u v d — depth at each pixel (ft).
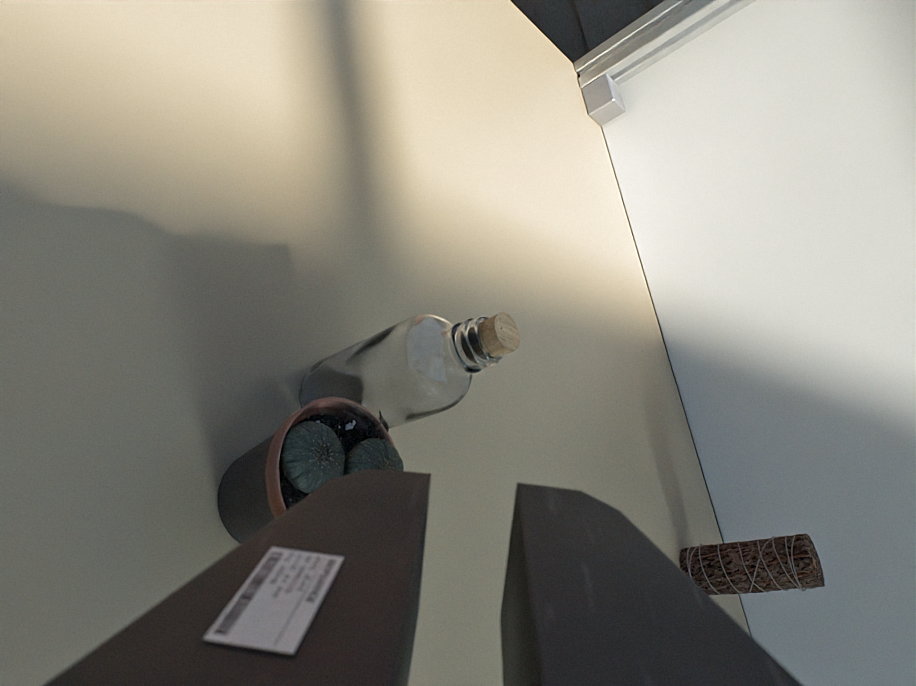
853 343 1.849
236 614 0.197
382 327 1.033
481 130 1.591
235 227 0.857
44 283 0.638
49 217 0.664
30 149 0.672
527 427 1.293
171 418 0.697
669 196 2.275
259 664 0.178
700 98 2.242
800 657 1.847
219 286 0.805
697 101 2.248
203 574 0.216
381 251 1.098
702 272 2.165
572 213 1.917
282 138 0.991
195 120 0.864
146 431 0.670
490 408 1.208
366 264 1.054
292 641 0.187
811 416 1.898
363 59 1.258
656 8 2.255
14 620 0.532
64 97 0.722
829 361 1.884
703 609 0.222
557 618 0.209
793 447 1.920
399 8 1.454
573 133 2.185
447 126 1.451
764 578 1.543
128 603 0.603
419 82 1.413
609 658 0.193
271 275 0.880
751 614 1.944
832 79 1.969
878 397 1.795
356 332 0.979
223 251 0.828
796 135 2.018
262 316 0.844
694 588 0.234
